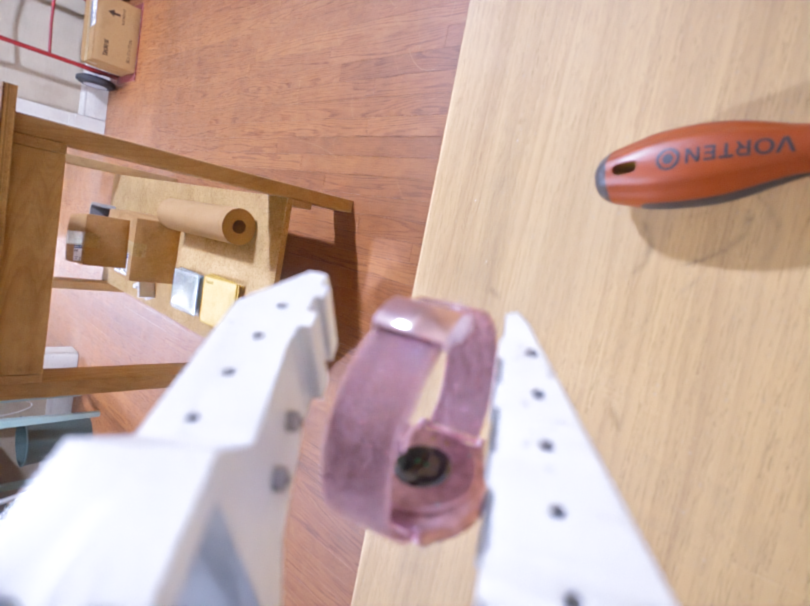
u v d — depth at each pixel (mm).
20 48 2761
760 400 169
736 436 173
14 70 2764
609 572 53
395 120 1431
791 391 163
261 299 97
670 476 186
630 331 197
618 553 55
